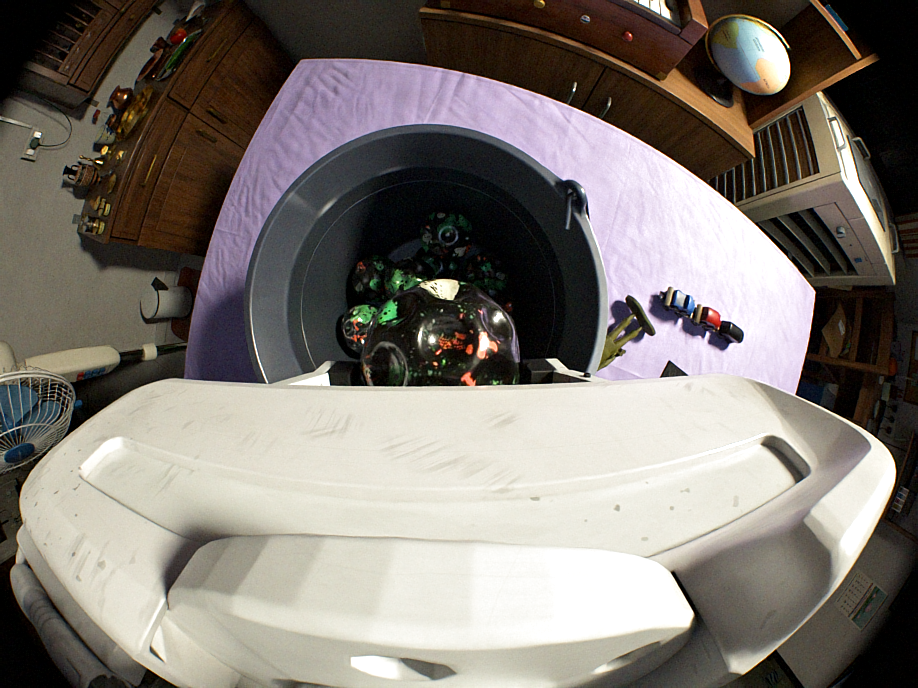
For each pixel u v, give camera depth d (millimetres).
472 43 473
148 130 492
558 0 288
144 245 707
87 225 453
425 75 411
